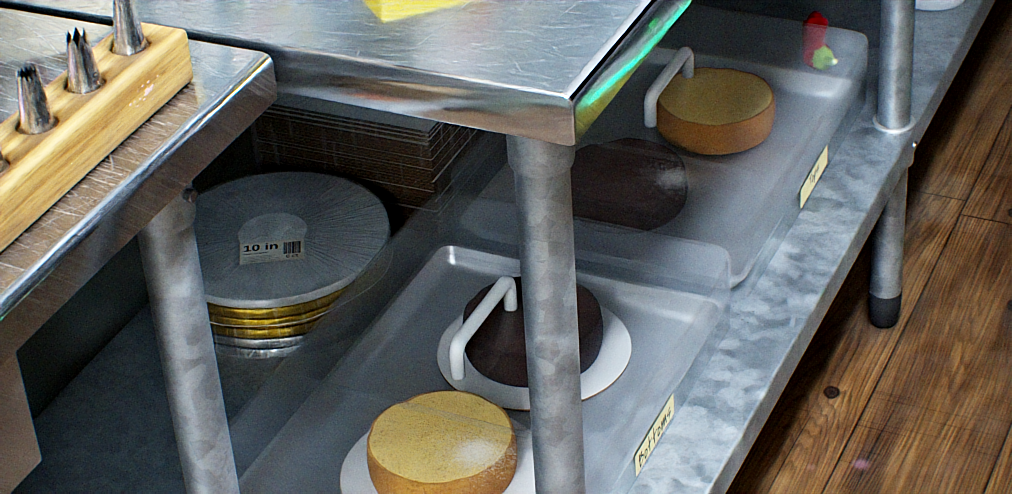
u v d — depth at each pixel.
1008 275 2.762
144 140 1.352
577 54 1.413
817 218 2.360
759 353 2.158
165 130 1.361
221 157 2.633
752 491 2.433
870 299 2.664
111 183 1.310
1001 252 2.808
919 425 2.513
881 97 2.494
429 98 1.417
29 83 1.275
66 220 1.277
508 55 1.417
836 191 2.405
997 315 2.689
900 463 2.457
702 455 2.027
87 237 1.275
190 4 1.512
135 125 1.358
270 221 2.281
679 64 2.408
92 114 1.310
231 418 2.118
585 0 1.478
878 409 2.544
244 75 1.420
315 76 1.450
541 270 1.531
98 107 1.315
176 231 1.451
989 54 3.265
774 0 2.808
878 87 2.500
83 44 1.317
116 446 2.089
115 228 1.302
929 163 3.006
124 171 1.321
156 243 1.456
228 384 2.166
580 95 1.378
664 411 2.040
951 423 2.512
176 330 1.498
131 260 2.485
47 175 1.277
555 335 1.564
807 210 2.375
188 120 1.371
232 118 1.409
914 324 2.684
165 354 1.516
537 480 1.656
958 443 2.480
